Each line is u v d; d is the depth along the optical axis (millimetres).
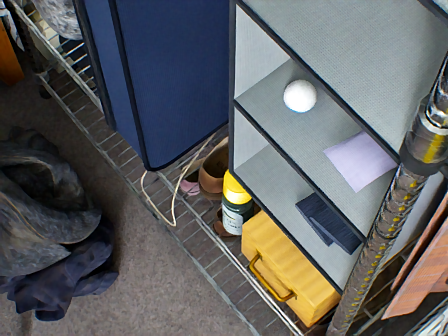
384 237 771
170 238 1765
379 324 1683
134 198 1804
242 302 1705
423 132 581
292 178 1126
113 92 882
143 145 914
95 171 1832
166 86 847
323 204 1096
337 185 907
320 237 1086
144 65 787
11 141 1663
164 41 778
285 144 928
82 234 1550
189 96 899
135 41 746
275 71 969
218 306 1701
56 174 1559
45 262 1534
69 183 1584
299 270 1208
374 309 1573
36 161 1545
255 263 1316
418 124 582
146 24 738
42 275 1577
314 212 1091
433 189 909
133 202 1800
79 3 756
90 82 1929
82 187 1593
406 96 729
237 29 836
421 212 969
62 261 1589
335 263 1074
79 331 1681
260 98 954
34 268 1534
